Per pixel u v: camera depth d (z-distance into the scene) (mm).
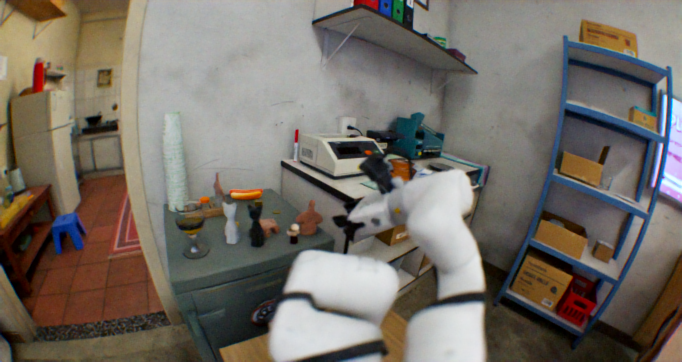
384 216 428
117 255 1253
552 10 828
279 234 685
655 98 374
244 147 920
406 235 1177
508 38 1163
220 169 886
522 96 1196
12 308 302
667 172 366
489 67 1340
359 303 324
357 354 244
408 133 1268
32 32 740
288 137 1025
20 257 643
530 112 1173
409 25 842
